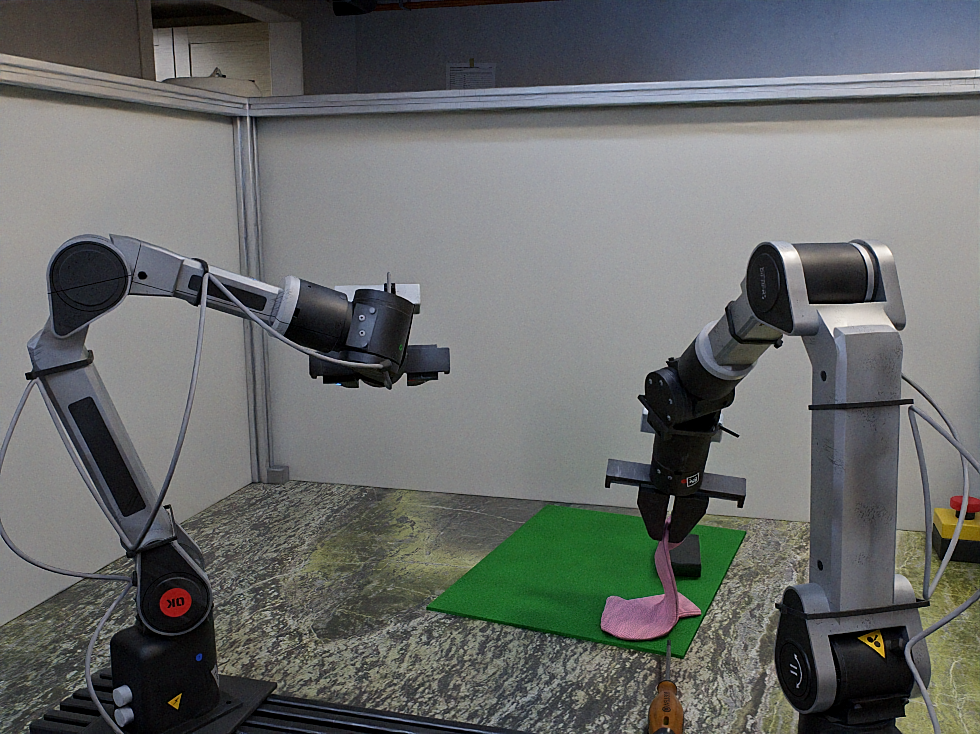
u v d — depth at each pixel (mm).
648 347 1477
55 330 744
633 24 3793
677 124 1407
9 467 1128
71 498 1234
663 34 3771
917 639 668
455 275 1542
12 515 1135
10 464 1129
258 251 1618
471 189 1510
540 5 3870
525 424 1554
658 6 3758
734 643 1069
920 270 1352
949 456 1385
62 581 1224
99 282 749
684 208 1425
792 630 692
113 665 838
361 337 853
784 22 3654
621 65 3832
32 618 1146
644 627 1078
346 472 1659
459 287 1544
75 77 1175
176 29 4048
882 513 672
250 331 1632
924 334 1365
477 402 1570
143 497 808
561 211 1477
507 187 1493
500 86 3968
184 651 836
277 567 1297
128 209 1321
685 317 1453
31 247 1147
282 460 1690
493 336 1543
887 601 681
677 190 1424
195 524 1469
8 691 978
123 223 1312
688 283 1443
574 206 1470
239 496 1604
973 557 1292
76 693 914
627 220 1452
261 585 1238
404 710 936
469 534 1417
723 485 1019
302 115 1557
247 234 1605
